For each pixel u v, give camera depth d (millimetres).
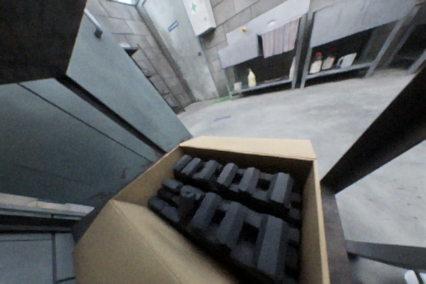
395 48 1120
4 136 385
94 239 212
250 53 1342
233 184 257
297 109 1018
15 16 149
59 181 496
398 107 126
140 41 1869
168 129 902
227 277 162
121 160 672
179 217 234
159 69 2187
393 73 1075
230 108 1638
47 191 474
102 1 1469
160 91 1984
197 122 1529
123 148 671
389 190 365
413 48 1145
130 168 719
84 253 204
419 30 1058
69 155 507
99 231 217
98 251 192
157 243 166
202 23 1515
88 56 511
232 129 1053
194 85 2565
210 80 2311
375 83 1009
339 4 886
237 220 173
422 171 382
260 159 265
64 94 473
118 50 592
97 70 540
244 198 251
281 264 127
